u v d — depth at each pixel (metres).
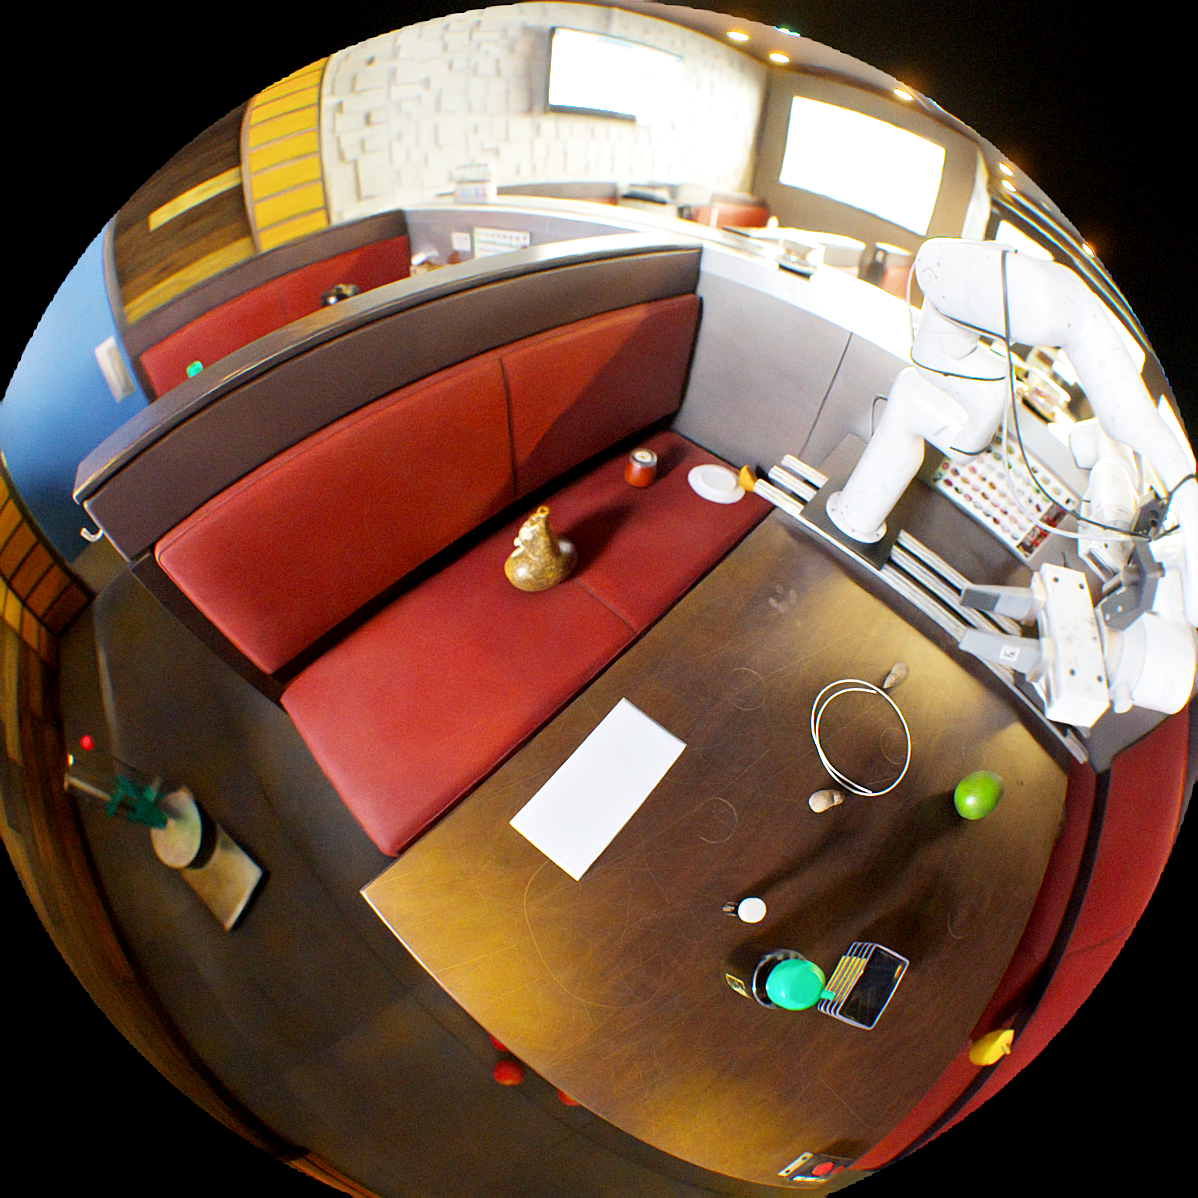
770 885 0.450
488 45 0.950
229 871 0.930
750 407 1.164
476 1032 0.828
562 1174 0.559
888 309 0.796
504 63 1.158
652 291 0.906
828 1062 0.316
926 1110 0.328
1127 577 0.157
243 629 0.650
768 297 0.902
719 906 0.438
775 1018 0.360
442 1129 0.630
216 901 0.871
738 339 1.044
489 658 0.908
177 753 1.133
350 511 0.693
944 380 0.425
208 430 0.444
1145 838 0.360
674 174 2.668
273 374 0.472
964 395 0.412
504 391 0.782
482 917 0.422
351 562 0.763
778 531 0.757
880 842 0.473
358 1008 0.820
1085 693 0.184
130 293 0.813
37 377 0.567
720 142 2.597
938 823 0.482
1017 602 0.258
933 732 0.558
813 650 0.627
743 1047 0.342
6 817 0.347
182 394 0.408
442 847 0.461
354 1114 0.604
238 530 0.545
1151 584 0.133
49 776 0.799
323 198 1.201
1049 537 0.710
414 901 0.424
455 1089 0.720
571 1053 0.341
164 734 1.160
